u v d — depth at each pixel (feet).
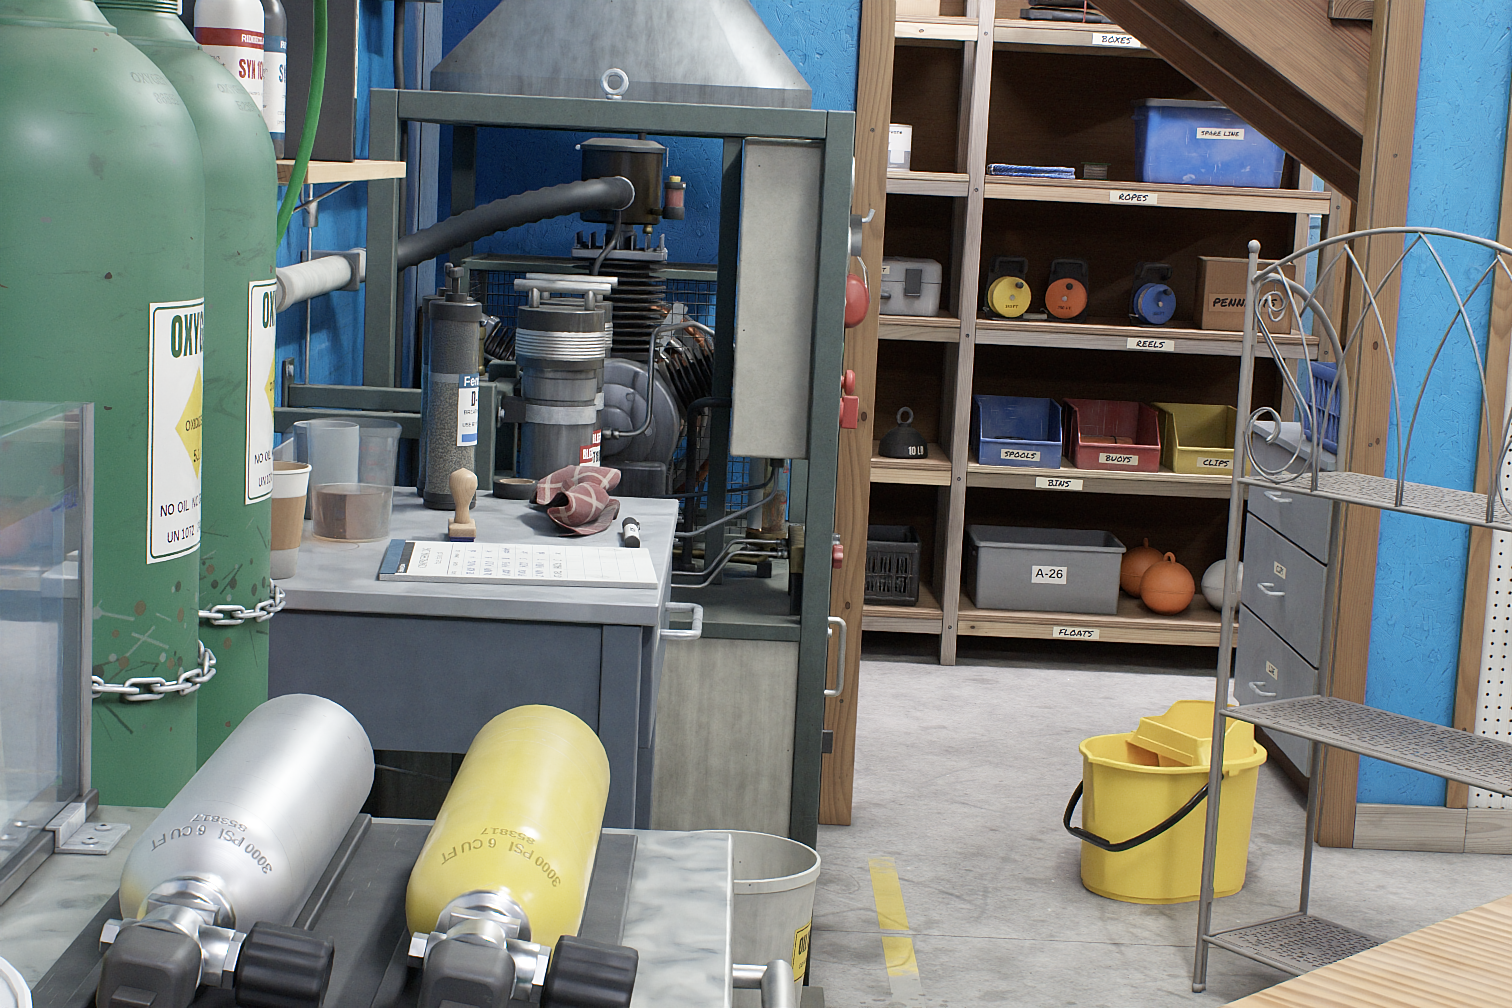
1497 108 14.899
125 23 5.858
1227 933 12.632
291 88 8.340
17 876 4.026
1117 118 21.402
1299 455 16.583
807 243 11.255
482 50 13.121
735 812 11.534
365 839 4.364
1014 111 21.389
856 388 15.075
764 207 11.230
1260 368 21.729
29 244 4.888
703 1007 3.636
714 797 11.522
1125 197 20.007
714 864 4.370
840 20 14.804
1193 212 21.525
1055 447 20.318
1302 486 11.971
